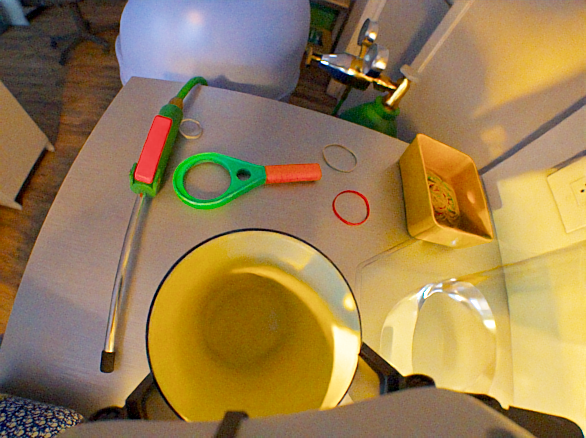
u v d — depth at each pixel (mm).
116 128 231
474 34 380
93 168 209
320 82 1754
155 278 190
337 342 105
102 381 149
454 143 443
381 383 73
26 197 940
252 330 187
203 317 166
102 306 170
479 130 376
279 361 155
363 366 87
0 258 807
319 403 88
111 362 149
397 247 257
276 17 333
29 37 1330
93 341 158
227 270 130
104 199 202
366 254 245
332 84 1622
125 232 197
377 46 309
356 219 257
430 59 538
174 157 235
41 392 130
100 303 170
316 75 1781
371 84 1112
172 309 93
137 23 287
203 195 227
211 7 281
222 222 222
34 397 127
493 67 338
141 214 206
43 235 174
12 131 749
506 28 301
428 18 653
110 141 224
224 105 275
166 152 214
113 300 161
